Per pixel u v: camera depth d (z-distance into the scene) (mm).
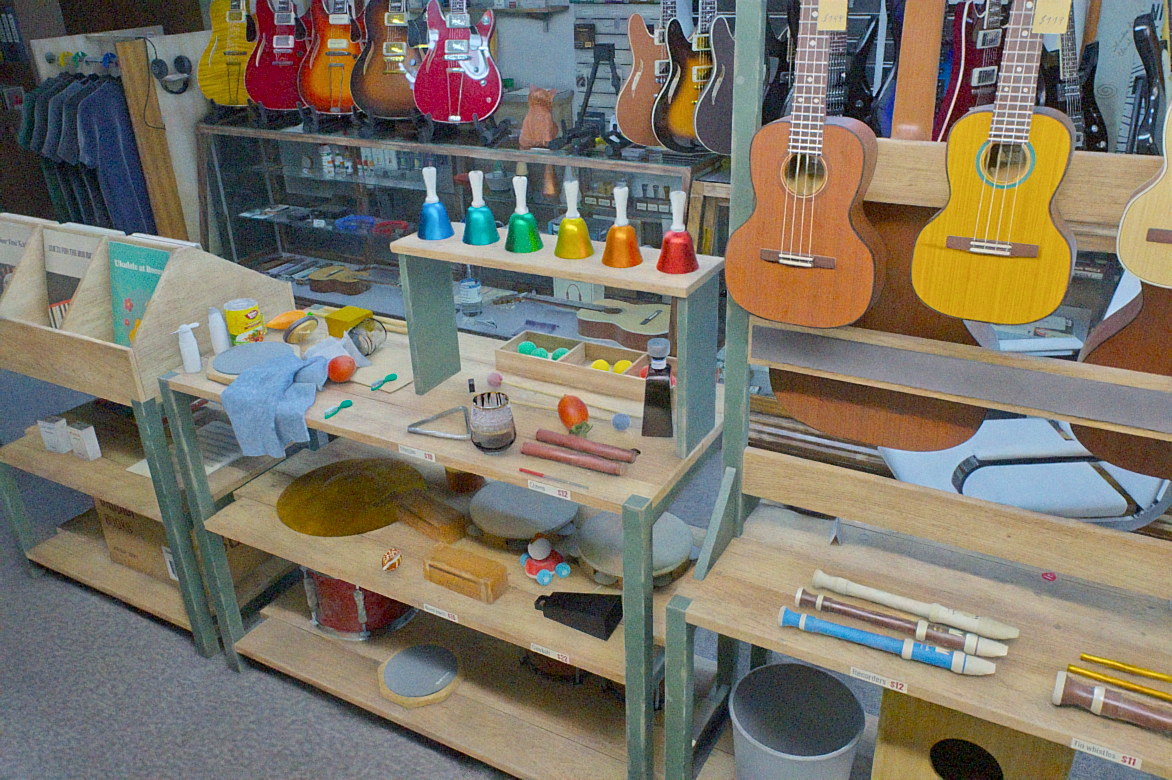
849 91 2963
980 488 2202
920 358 1465
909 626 1510
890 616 1528
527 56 5355
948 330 1502
